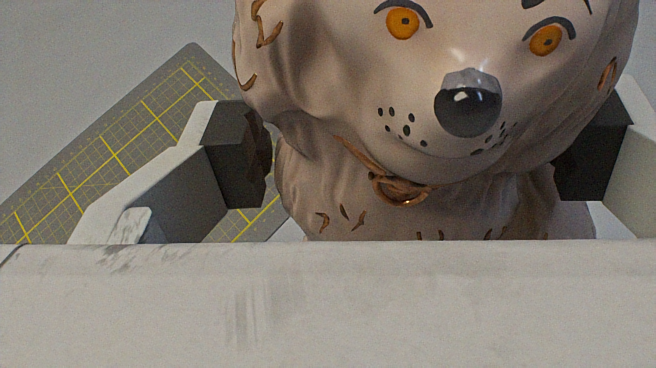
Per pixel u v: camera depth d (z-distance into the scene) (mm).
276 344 52
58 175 430
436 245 59
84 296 60
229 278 58
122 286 60
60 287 61
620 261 53
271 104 76
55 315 58
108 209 83
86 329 56
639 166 81
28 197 424
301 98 73
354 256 59
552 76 53
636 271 51
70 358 54
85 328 57
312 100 72
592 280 51
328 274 57
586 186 91
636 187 83
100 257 65
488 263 55
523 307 50
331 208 96
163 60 480
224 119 99
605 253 54
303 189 99
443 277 54
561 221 111
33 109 479
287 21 62
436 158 61
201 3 511
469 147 54
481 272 54
